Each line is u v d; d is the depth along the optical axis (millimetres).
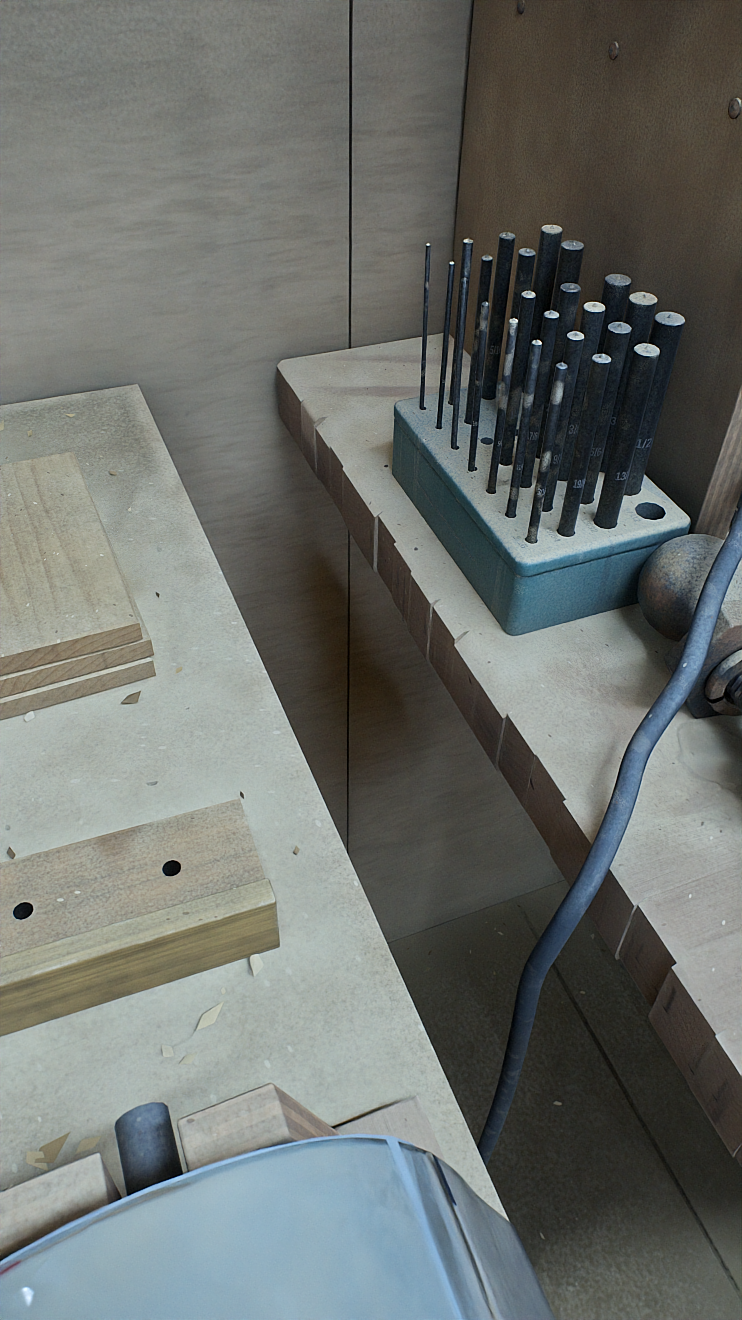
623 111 449
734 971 339
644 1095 1154
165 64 513
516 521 447
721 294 417
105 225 554
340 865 366
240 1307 148
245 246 591
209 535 725
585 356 426
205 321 613
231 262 595
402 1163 185
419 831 1124
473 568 476
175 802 385
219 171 558
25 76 494
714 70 392
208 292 602
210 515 714
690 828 382
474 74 562
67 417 587
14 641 396
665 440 477
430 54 560
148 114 525
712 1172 1097
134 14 494
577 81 475
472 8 552
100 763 398
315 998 328
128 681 428
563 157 500
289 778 395
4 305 562
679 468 472
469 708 466
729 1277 1027
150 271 580
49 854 343
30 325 575
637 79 435
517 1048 442
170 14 500
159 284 587
